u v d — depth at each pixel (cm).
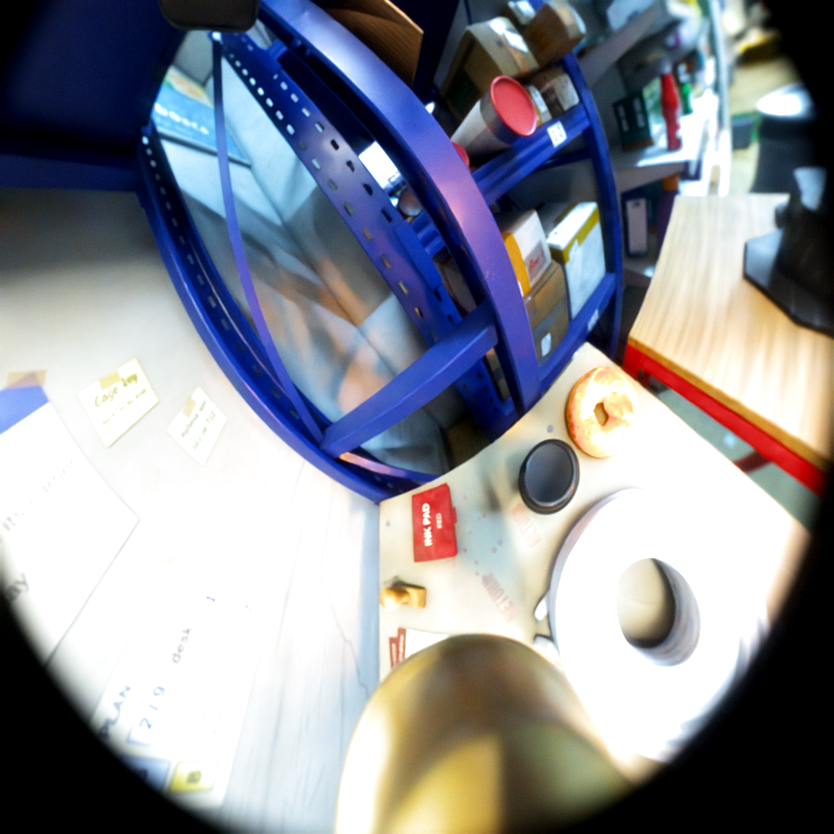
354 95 14.9
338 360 64.3
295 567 13.2
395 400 22.8
